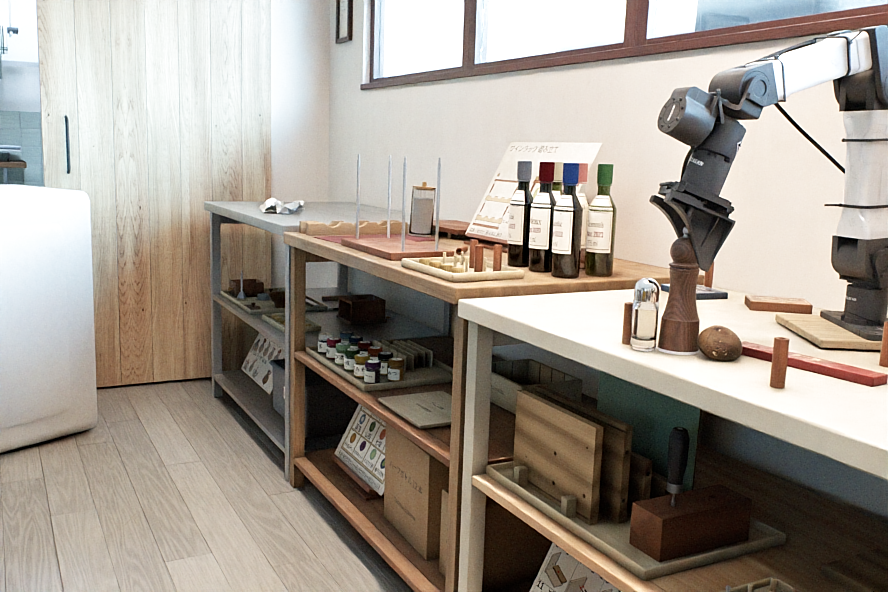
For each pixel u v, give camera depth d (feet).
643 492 4.779
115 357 11.989
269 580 6.892
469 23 9.373
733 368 3.769
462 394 5.486
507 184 7.820
